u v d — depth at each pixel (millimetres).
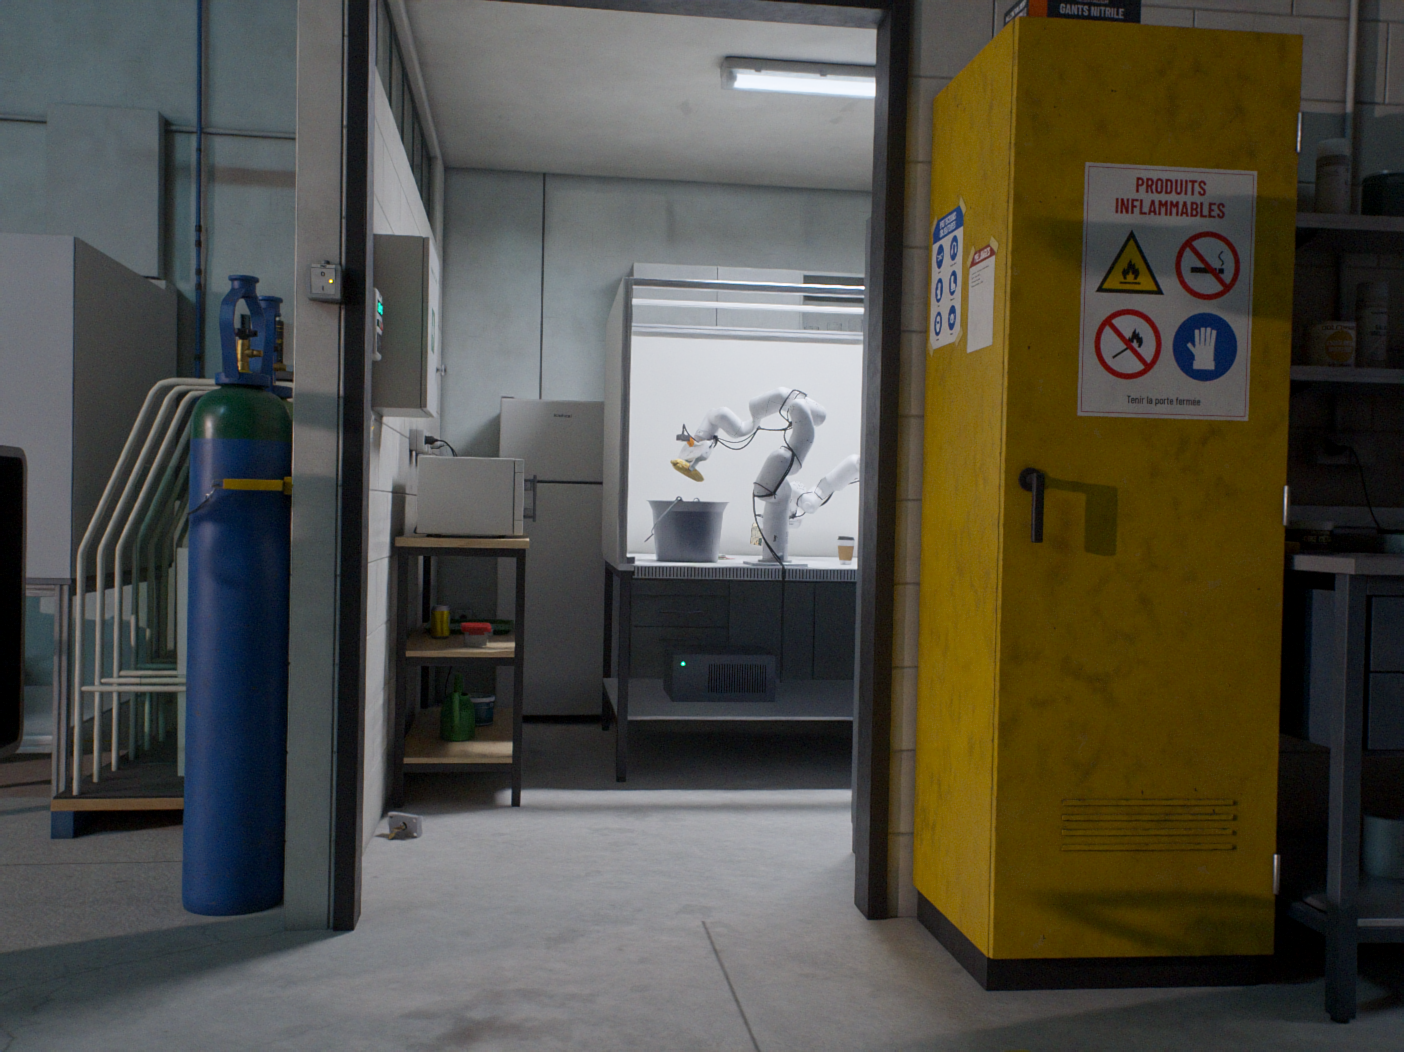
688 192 6385
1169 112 2574
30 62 5976
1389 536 2864
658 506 4747
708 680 4945
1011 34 2556
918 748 3051
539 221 6293
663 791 4405
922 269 3054
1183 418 2592
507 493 4130
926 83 3045
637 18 4296
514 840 3715
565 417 5699
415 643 4299
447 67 4818
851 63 4675
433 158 5829
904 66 3025
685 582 5839
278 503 3031
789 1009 2499
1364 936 2511
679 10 3046
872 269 3126
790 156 5895
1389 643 2504
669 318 6064
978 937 2635
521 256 6285
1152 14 3114
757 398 4738
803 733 5634
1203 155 2585
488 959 2737
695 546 4723
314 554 2885
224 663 2971
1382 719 2506
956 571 2807
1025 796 2566
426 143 5581
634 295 6040
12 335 3904
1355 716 2494
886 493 3042
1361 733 2496
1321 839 3143
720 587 5860
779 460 4551
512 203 6274
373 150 2971
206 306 6098
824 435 5723
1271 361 2614
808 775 4730
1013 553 2552
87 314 4031
